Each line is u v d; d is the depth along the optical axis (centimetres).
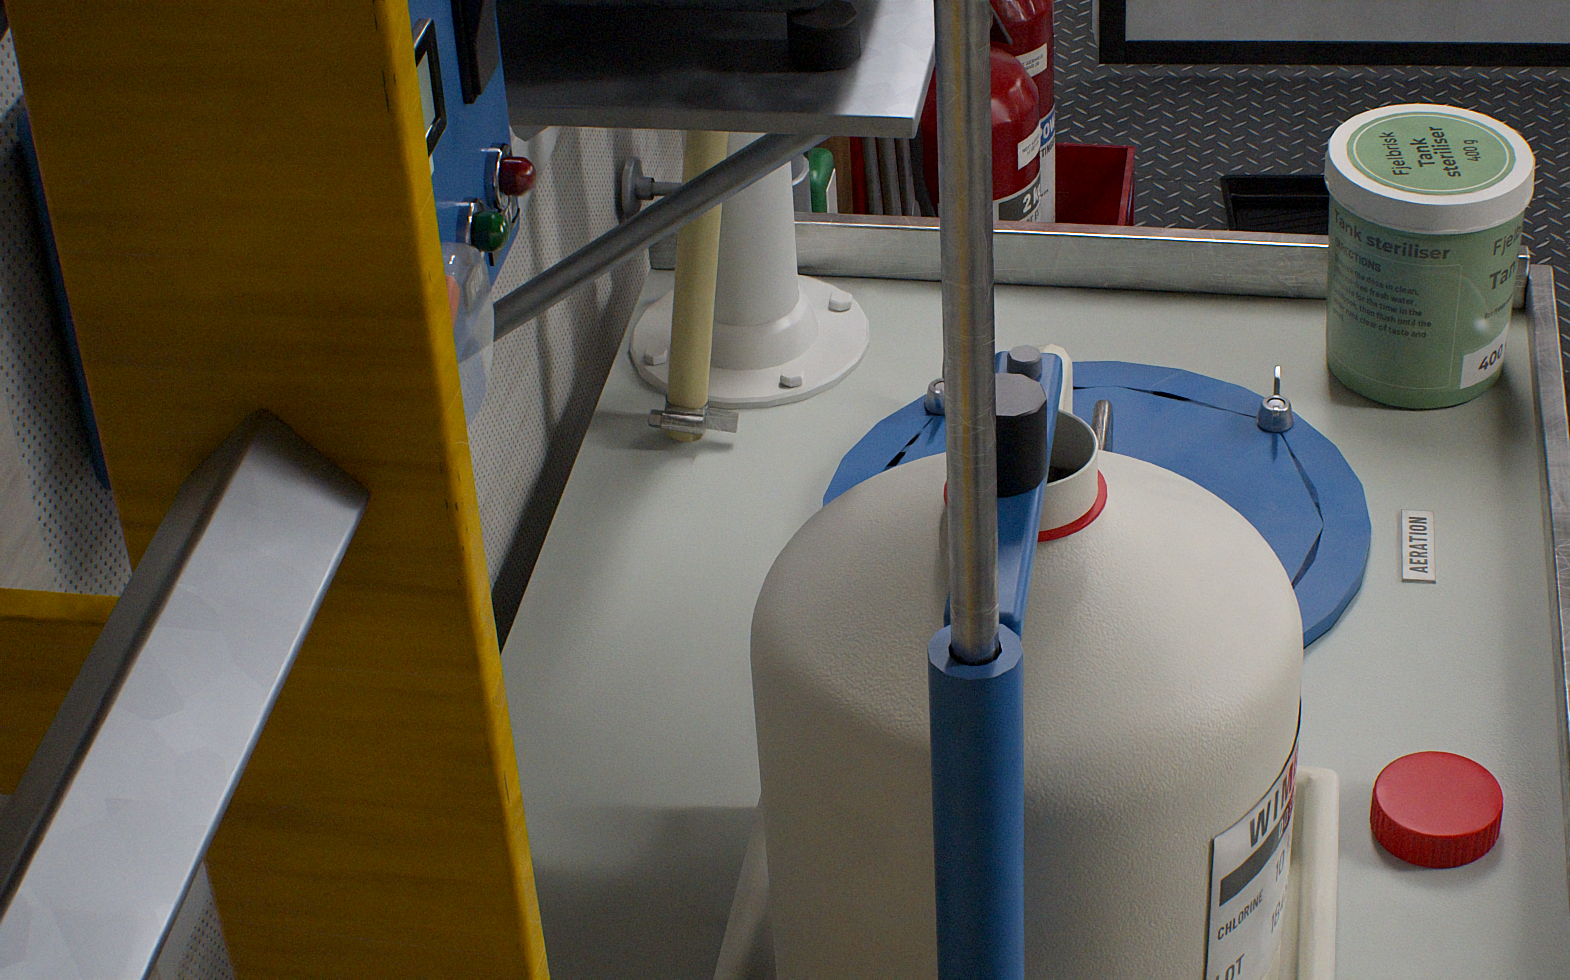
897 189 191.3
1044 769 79.6
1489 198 119.5
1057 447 84.8
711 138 118.5
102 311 40.4
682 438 125.8
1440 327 123.1
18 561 60.1
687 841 105.1
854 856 83.3
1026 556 74.2
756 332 129.0
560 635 115.2
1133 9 340.7
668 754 109.1
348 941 47.5
